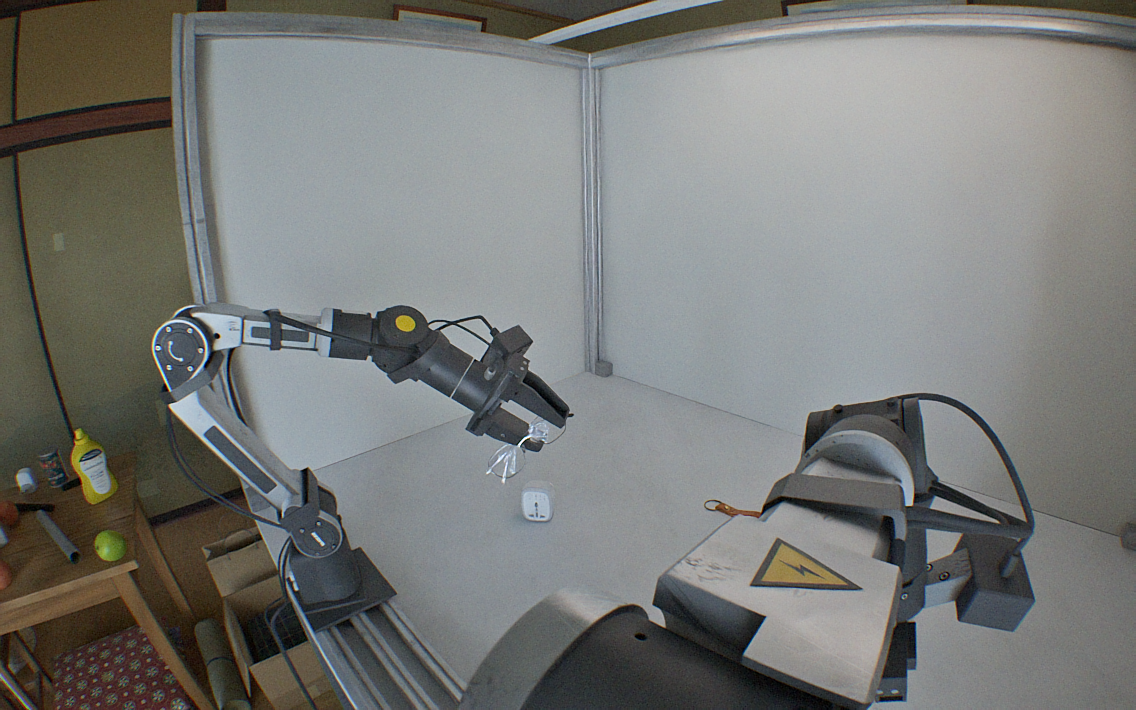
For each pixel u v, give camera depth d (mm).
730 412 1219
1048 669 407
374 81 895
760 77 952
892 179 820
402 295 1054
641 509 866
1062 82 542
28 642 982
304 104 813
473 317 679
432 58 966
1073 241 601
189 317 456
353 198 929
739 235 1092
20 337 1338
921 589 271
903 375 889
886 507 143
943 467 854
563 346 1432
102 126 1392
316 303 923
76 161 1364
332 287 940
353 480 953
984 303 745
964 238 748
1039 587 544
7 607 543
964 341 786
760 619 96
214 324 466
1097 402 609
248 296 825
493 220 1177
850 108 839
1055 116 570
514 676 90
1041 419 695
